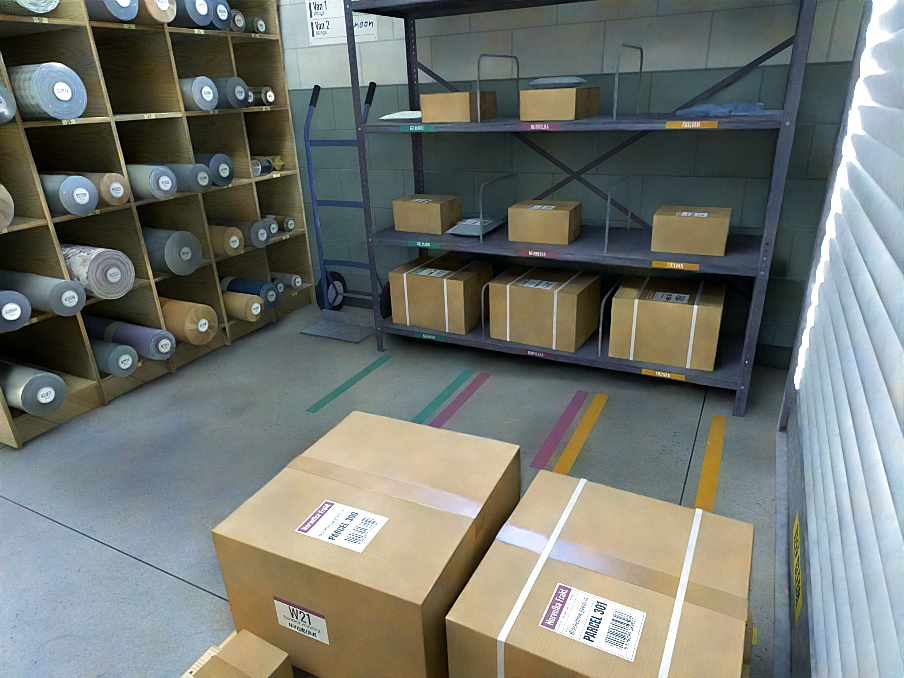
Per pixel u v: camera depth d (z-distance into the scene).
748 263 2.071
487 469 1.285
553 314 2.477
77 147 2.521
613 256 2.231
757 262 2.077
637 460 2.007
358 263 3.156
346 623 1.062
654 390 2.453
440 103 2.395
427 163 3.014
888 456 0.816
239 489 1.951
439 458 1.331
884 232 1.068
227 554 1.146
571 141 2.649
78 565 1.659
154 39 2.565
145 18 2.376
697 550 1.094
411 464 1.314
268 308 3.213
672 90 2.395
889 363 0.894
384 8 2.517
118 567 1.646
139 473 2.059
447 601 1.064
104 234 2.659
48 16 2.310
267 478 2.000
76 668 1.356
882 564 0.772
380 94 2.991
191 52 2.943
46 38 2.361
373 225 3.306
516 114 2.717
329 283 3.362
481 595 1.018
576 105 2.166
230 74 2.884
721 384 2.223
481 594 1.020
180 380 2.730
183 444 2.221
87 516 1.855
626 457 2.025
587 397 2.423
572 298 2.406
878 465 0.887
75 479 2.042
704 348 2.262
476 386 2.551
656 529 1.149
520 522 1.184
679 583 1.023
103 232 2.657
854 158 1.685
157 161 2.835
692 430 2.163
